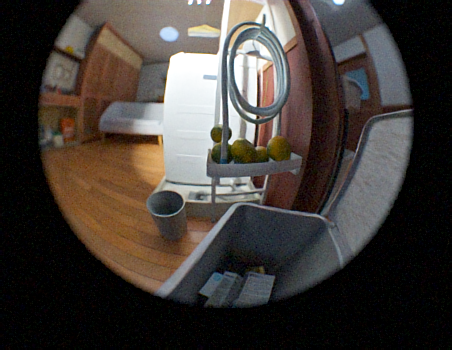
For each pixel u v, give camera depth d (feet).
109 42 3.219
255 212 0.612
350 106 0.861
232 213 0.544
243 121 2.201
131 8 2.270
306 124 1.040
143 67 9.266
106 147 3.399
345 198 0.290
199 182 2.125
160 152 4.646
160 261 0.428
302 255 0.249
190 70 2.015
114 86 4.896
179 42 6.621
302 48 0.984
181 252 0.687
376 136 0.213
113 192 1.295
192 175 2.100
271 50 1.219
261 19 2.104
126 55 5.327
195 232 1.123
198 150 2.101
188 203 1.457
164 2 2.755
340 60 3.827
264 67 2.123
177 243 0.828
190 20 4.480
